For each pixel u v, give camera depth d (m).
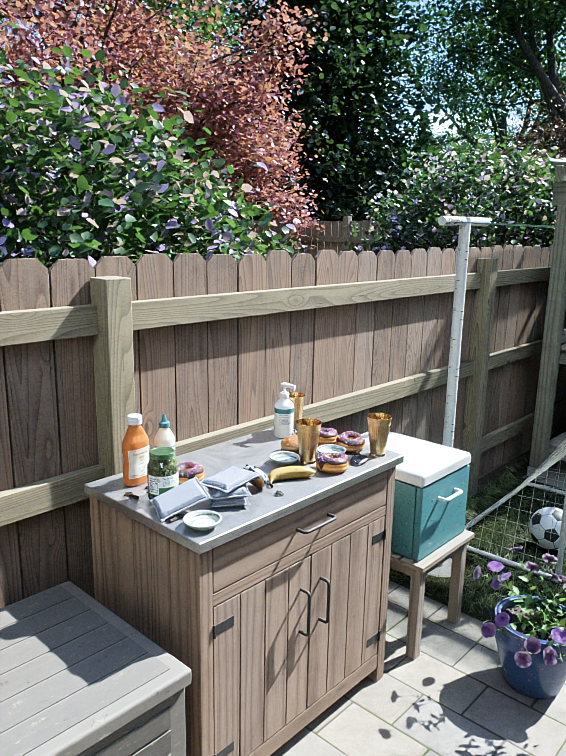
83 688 1.459
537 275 4.293
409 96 15.657
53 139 3.246
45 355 1.883
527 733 2.124
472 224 2.824
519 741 2.090
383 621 2.307
